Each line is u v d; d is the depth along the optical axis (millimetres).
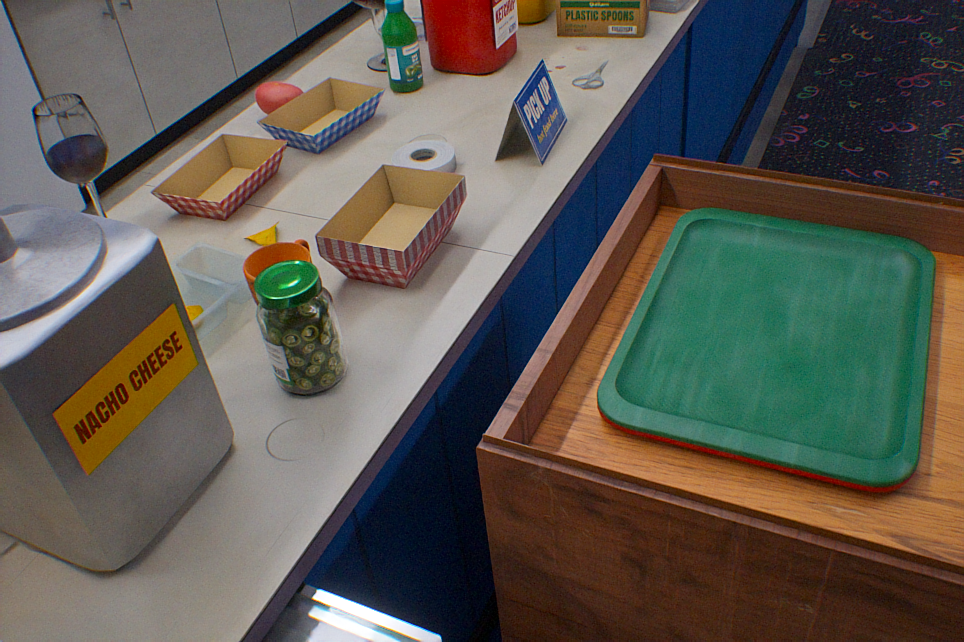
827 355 938
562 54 1652
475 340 1204
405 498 1104
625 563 823
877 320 974
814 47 3954
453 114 1496
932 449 839
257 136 1498
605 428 898
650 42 1662
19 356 656
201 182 1363
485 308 1107
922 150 3192
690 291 1042
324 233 1114
